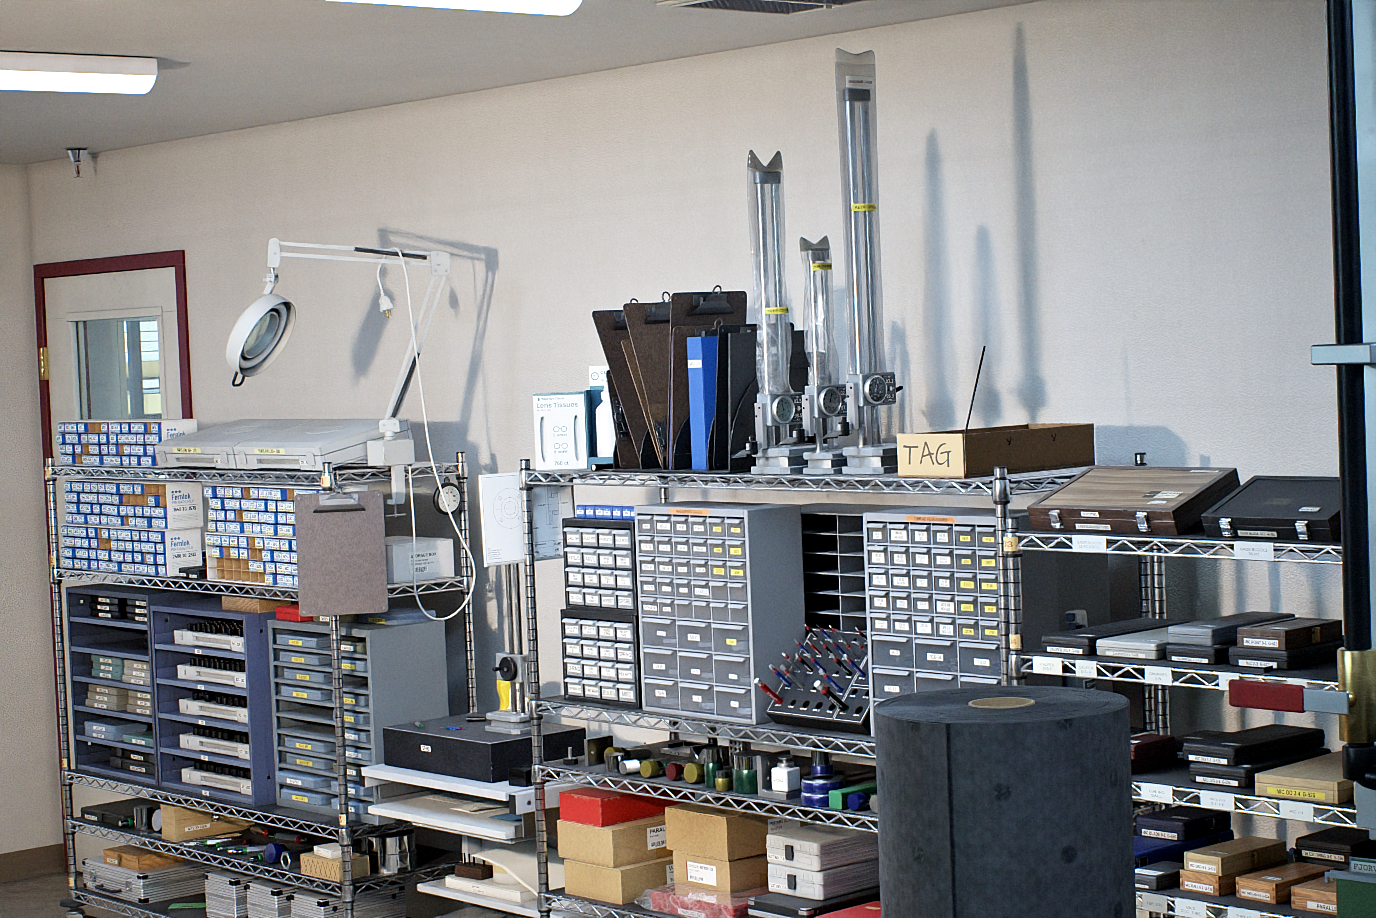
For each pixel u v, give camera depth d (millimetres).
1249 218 5278
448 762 6486
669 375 5746
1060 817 3078
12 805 9126
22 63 5783
